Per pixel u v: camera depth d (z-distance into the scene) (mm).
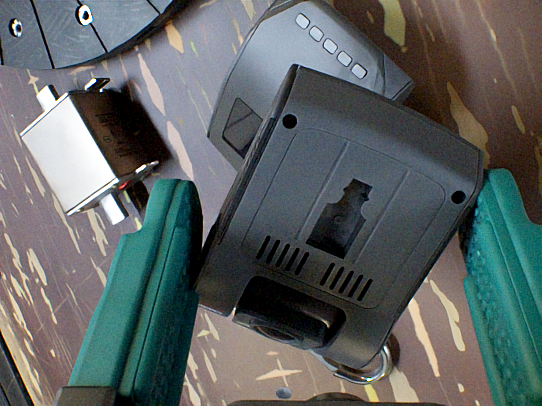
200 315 298
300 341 161
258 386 293
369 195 142
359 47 187
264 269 152
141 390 109
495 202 138
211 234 160
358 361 163
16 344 370
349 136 136
